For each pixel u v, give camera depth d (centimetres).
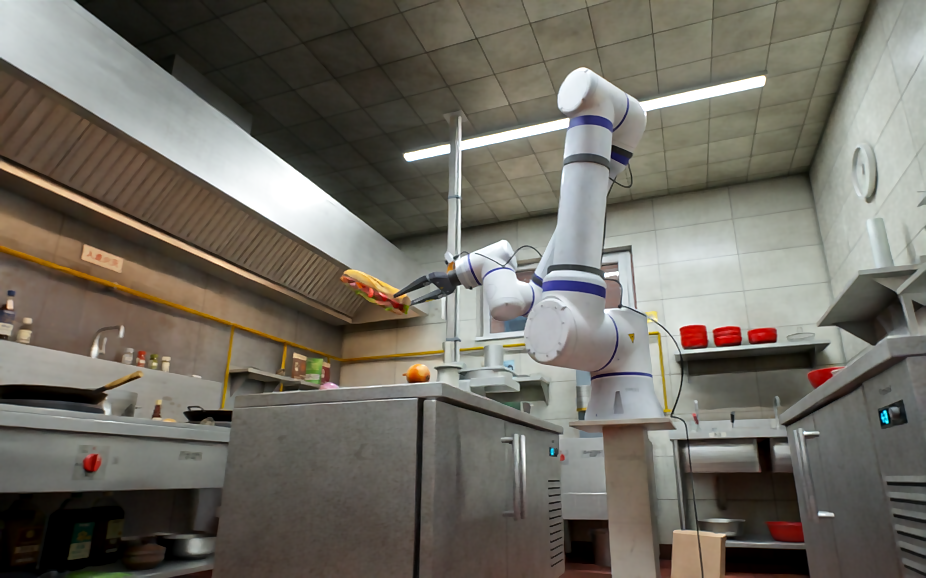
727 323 425.7
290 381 436.1
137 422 235.6
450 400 155.6
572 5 280.9
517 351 477.9
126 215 317.6
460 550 152.9
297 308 476.4
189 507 361.1
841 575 168.3
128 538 304.3
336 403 158.0
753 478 391.5
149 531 333.2
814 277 413.6
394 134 385.3
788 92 345.4
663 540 400.2
